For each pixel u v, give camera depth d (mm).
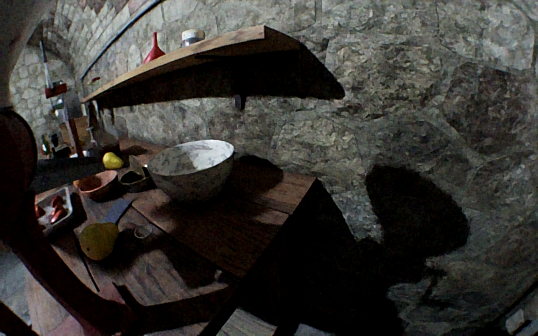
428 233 412
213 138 638
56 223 251
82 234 206
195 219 357
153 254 268
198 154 520
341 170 470
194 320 178
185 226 337
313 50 383
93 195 368
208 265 260
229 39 290
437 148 333
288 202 406
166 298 200
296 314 858
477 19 177
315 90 420
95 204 382
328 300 726
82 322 104
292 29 381
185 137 719
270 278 629
